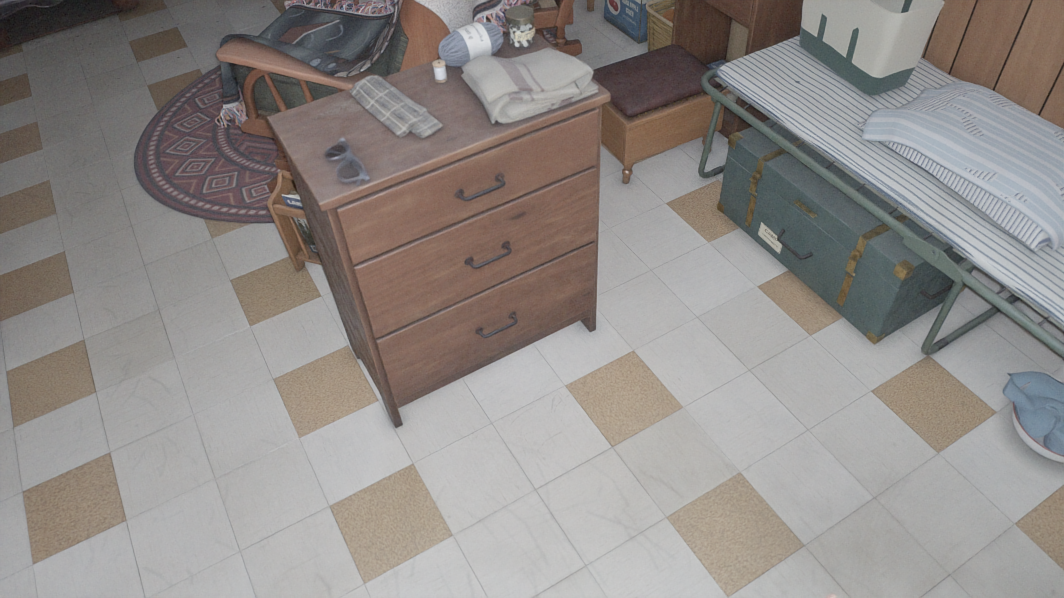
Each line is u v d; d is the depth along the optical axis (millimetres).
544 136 1637
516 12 1754
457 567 1778
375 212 1530
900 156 2008
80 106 3182
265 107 2441
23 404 2142
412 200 1560
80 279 2476
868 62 2128
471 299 1851
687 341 2203
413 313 1775
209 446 2027
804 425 1997
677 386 2098
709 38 2946
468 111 1628
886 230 2053
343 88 2131
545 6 2885
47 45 3560
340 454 1996
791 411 2028
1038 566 1714
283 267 2474
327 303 2360
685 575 1743
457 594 1735
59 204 2745
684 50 2693
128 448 2031
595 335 2231
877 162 1994
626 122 2474
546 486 1911
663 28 3081
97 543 1848
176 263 2508
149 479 1965
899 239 2029
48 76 3365
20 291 2451
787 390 2074
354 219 1513
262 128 2469
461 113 1624
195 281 2448
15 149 2993
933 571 1721
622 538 1810
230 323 2320
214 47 3462
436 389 2028
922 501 1838
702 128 2659
